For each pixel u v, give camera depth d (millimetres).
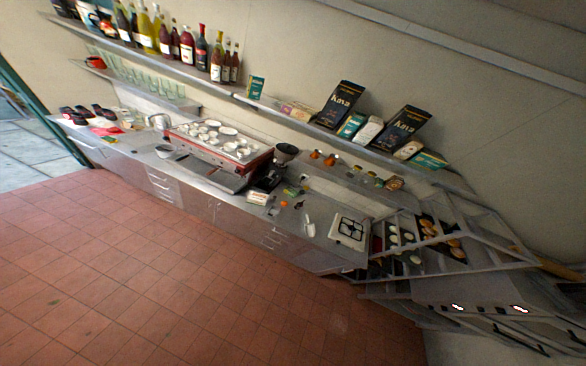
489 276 1028
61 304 1206
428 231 1172
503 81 755
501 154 941
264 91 1188
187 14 1030
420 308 1547
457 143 981
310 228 1379
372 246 1527
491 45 699
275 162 1367
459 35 712
